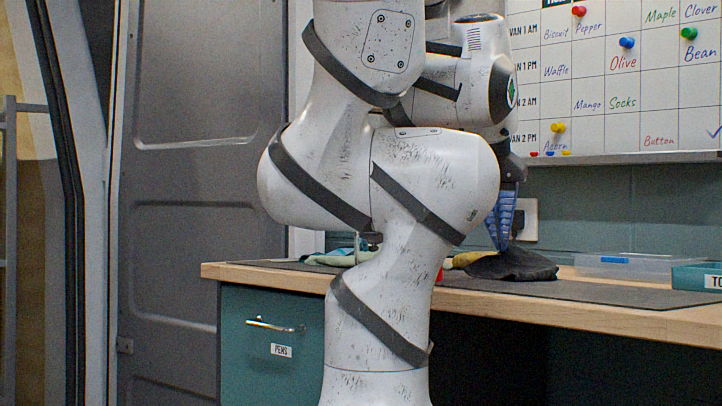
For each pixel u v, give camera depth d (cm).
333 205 91.5
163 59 241.6
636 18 160.7
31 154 301.3
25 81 297.0
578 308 109.7
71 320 273.4
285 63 202.1
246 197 211.8
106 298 266.3
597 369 168.6
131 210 253.6
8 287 267.2
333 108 88.4
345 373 91.4
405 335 91.1
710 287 124.2
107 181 265.9
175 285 237.4
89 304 272.4
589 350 169.9
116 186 261.8
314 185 90.9
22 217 311.8
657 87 157.6
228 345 173.1
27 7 276.8
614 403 165.9
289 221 94.9
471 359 160.8
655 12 157.9
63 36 276.5
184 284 234.1
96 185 275.7
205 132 226.6
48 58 276.4
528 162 170.6
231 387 172.3
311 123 90.4
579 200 171.4
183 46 234.1
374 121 215.1
